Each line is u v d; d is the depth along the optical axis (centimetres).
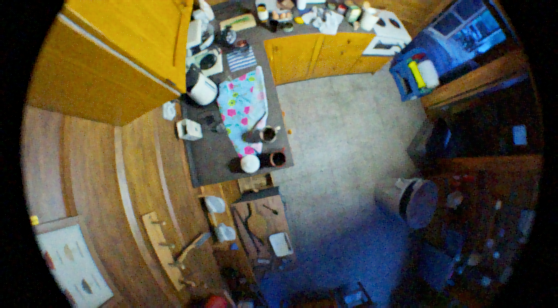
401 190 119.1
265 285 166.0
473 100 117.3
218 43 88.6
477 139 171.7
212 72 83.9
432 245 138.7
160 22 22.2
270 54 106.5
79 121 16.4
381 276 165.1
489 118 117.1
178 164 69.9
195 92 68.1
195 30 53.9
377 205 172.6
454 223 106.9
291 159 84.2
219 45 88.5
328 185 174.3
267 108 85.8
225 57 87.8
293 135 177.5
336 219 172.0
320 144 176.9
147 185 44.6
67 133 12.0
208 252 69.7
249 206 122.9
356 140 177.2
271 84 86.6
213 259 72.2
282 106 179.4
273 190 152.0
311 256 169.1
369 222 171.4
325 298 163.8
